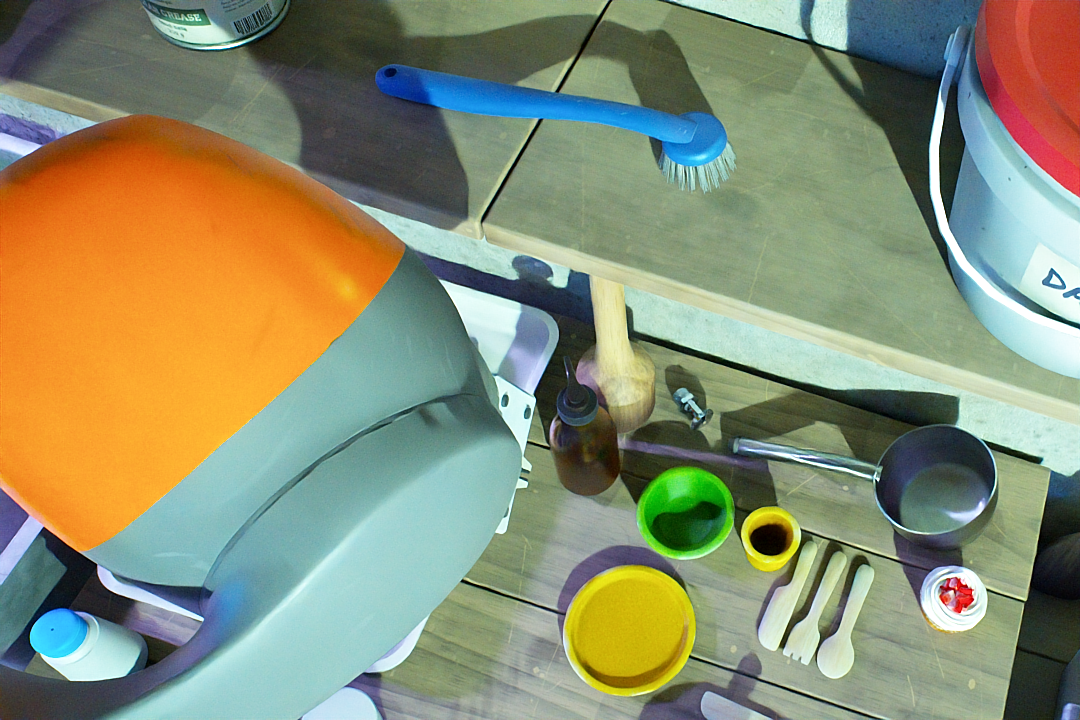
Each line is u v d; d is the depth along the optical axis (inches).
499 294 49.42
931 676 41.43
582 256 26.36
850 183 28.28
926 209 28.08
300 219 11.90
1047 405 25.71
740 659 41.06
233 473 11.14
